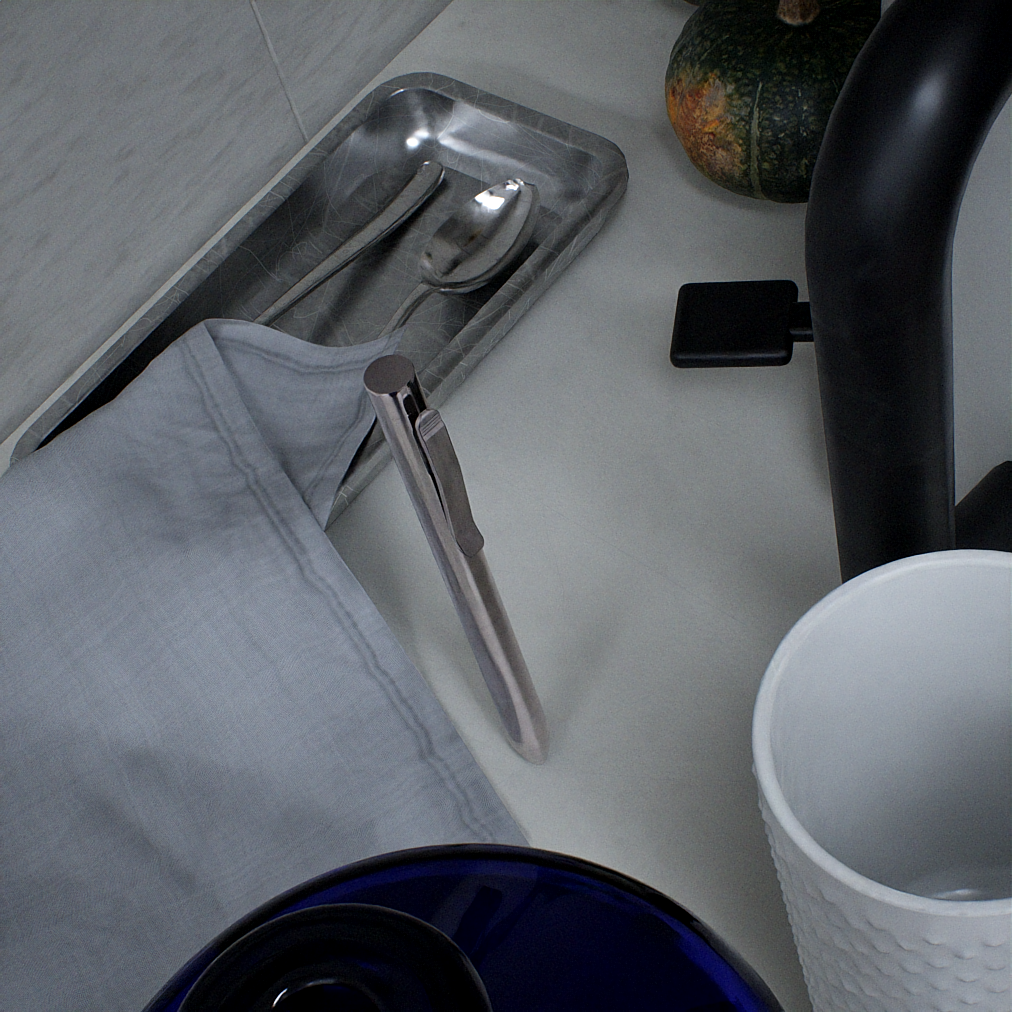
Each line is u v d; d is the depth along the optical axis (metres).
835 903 0.350
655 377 0.576
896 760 0.421
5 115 0.573
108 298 0.631
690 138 0.588
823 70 0.566
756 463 0.551
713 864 0.485
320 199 0.629
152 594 0.539
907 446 0.372
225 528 0.544
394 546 0.560
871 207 0.336
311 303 0.617
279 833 0.512
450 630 0.540
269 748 0.525
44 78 0.579
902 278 0.342
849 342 0.354
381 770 0.517
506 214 0.614
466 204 0.613
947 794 0.435
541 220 0.618
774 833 0.360
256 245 0.616
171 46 0.610
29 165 0.587
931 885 0.460
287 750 0.524
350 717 0.527
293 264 0.625
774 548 0.534
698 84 0.580
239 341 0.591
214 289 0.610
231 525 0.544
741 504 0.545
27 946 0.501
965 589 0.380
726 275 0.593
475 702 0.525
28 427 0.616
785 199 0.586
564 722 0.516
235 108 0.640
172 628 0.537
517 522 0.557
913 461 0.375
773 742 0.367
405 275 0.616
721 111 0.575
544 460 0.567
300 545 0.536
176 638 0.537
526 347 0.593
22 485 0.564
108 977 0.492
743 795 0.494
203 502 0.556
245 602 0.532
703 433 0.561
